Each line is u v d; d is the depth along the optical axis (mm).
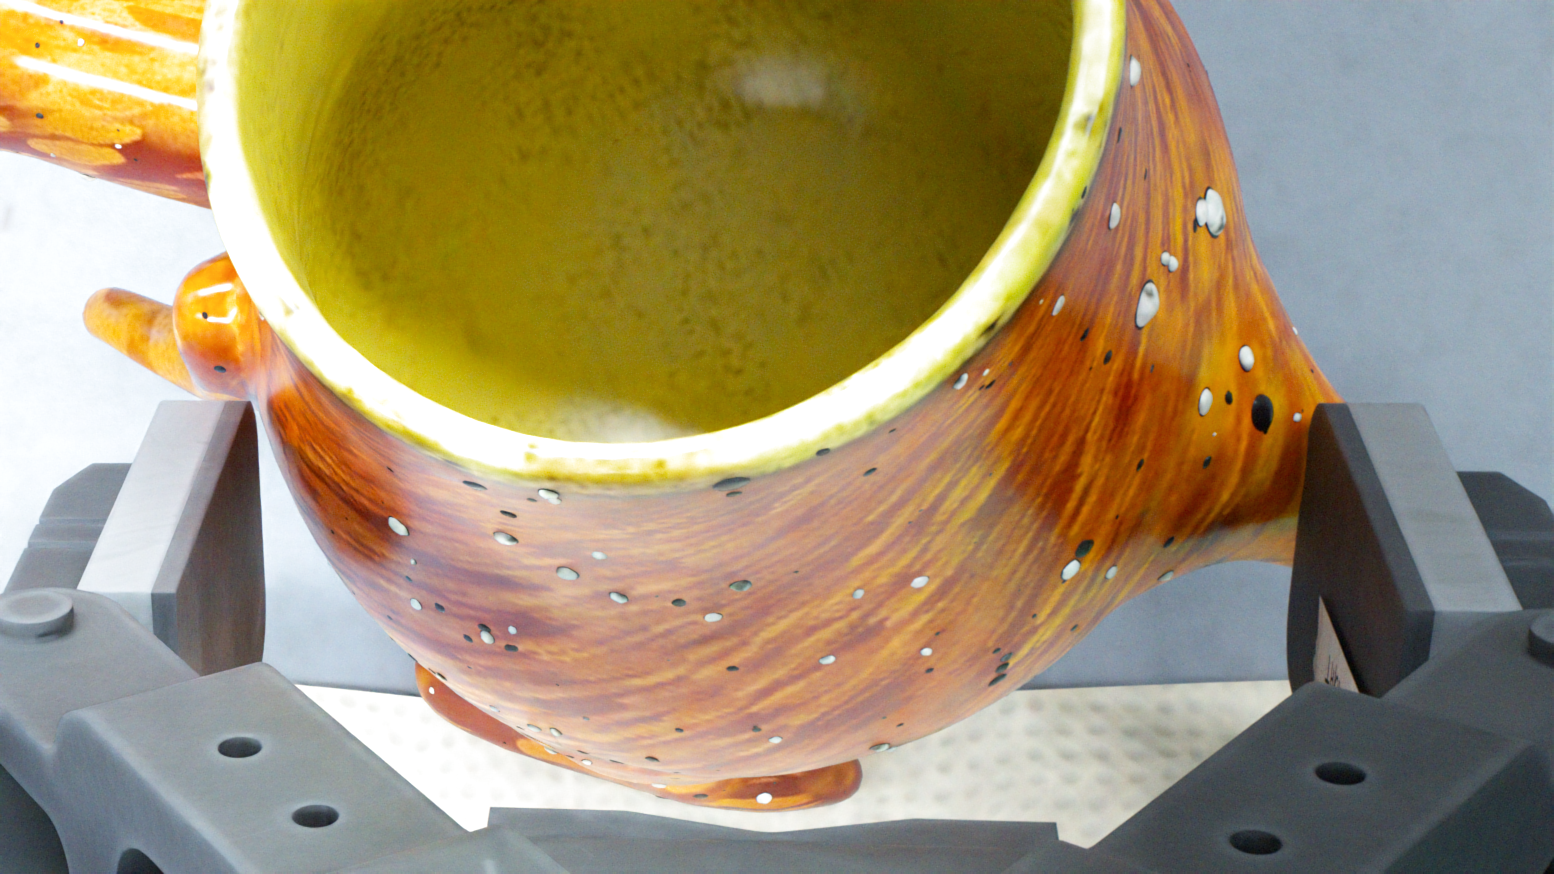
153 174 233
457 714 283
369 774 169
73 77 230
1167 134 207
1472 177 274
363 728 292
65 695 191
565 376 260
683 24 256
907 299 253
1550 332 270
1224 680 273
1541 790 166
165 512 217
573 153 260
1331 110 278
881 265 254
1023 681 228
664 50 257
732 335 259
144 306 258
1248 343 220
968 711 228
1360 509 206
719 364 259
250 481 237
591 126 260
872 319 255
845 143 255
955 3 246
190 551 211
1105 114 184
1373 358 274
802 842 172
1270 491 225
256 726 175
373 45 239
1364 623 203
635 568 204
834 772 274
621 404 259
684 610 209
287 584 297
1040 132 246
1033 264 183
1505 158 273
